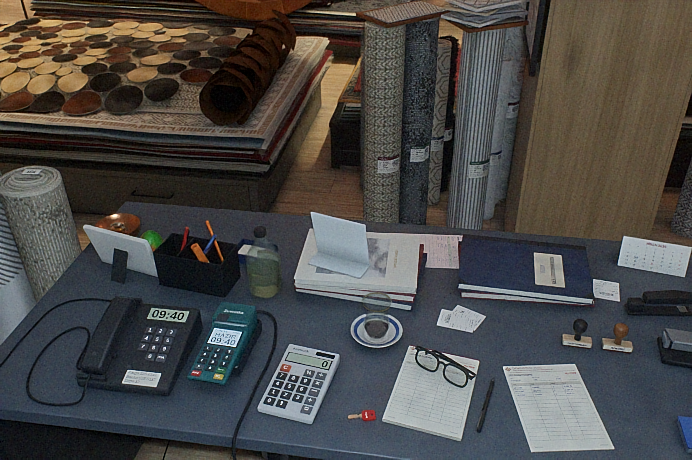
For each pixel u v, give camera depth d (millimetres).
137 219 1794
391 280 1531
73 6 5309
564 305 1541
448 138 3308
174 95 3211
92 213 3324
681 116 2346
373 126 2745
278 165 3422
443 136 3183
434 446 1216
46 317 1525
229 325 1402
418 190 3015
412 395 1308
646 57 2258
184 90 3219
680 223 3087
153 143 2996
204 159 3037
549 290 1529
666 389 1327
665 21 2189
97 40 3710
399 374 1355
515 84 3068
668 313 1507
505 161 3298
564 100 2380
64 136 3064
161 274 1595
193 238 1623
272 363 1394
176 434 1261
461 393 1311
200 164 3062
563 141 2463
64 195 1747
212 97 2994
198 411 1289
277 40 3441
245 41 3428
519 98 3101
